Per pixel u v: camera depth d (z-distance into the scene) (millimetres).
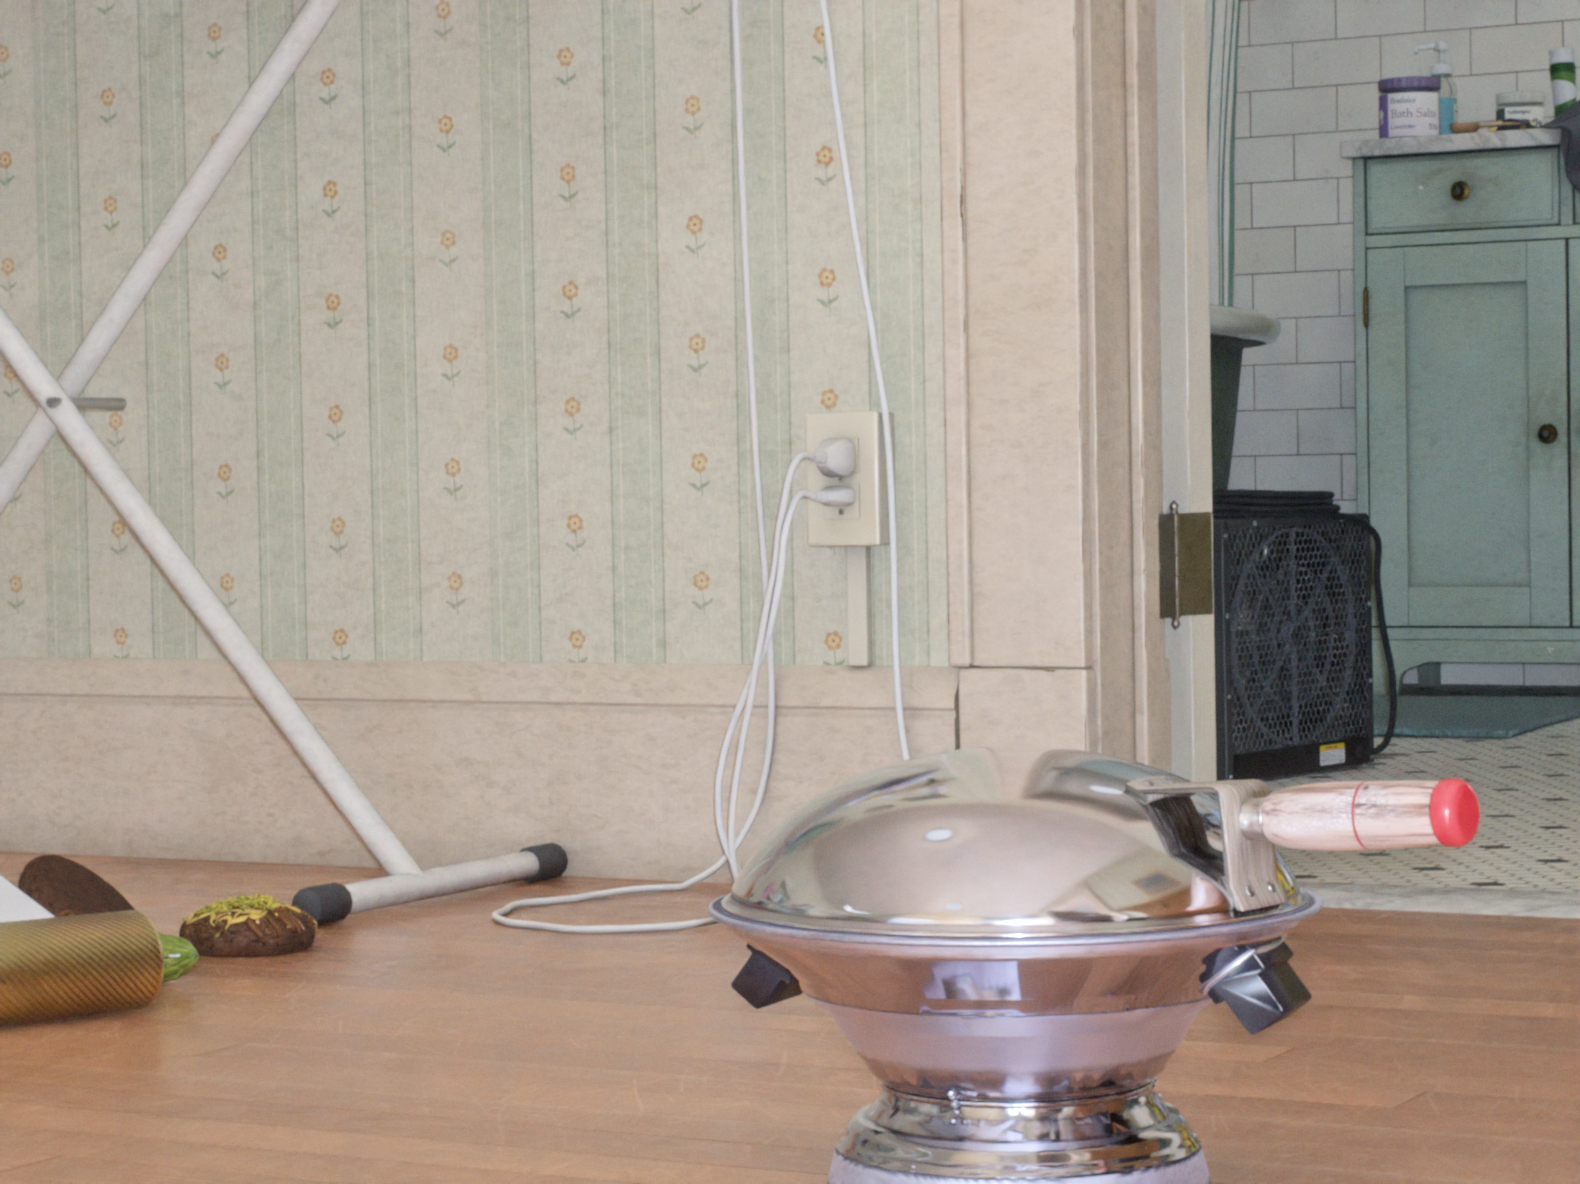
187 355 3338
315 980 2489
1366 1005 2282
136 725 3358
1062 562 2890
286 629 3294
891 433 2974
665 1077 2053
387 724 3218
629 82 3093
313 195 3261
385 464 3233
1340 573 4100
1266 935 1636
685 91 3066
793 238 3020
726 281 3054
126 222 3367
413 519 3220
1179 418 3073
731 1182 1740
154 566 3366
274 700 2977
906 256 2969
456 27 3178
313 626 3278
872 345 2956
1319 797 1599
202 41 3316
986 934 1576
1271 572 3980
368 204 3232
